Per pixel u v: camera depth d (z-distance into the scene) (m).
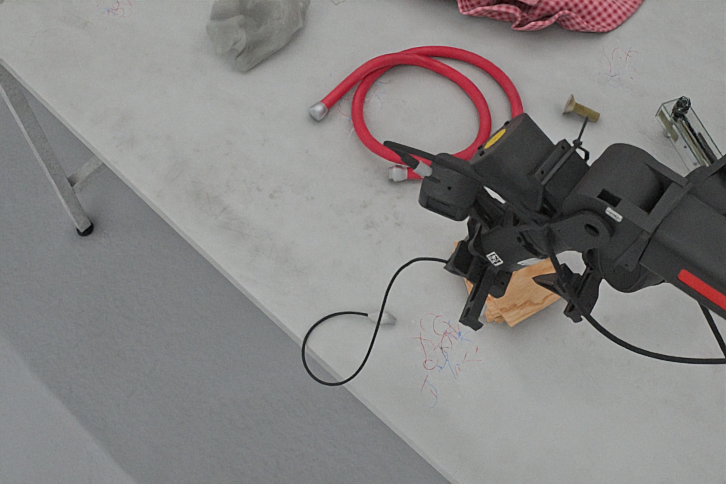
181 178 1.172
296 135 1.206
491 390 1.045
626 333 1.080
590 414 1.032
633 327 1.084
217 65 1.259
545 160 0.690
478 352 1.066
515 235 0.750
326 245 1.130
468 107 1.232
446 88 1.246
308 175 1.177
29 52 1.269
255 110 1.224
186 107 1.225
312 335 1.073
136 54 1.267
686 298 1.103
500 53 1.277
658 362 1.063
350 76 1.220
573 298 0.765
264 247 1.127
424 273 1.114
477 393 1.043
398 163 1.159
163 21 1.297
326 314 1.086
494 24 1.302
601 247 0.674
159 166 1.180
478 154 0.726
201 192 1.162
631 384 1.049
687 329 1.083
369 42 1.282
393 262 1.120
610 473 0.999
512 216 0.754
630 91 1.251
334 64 1.262
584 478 0.997
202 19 1.299
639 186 0.640
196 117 1.217
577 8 1.291
